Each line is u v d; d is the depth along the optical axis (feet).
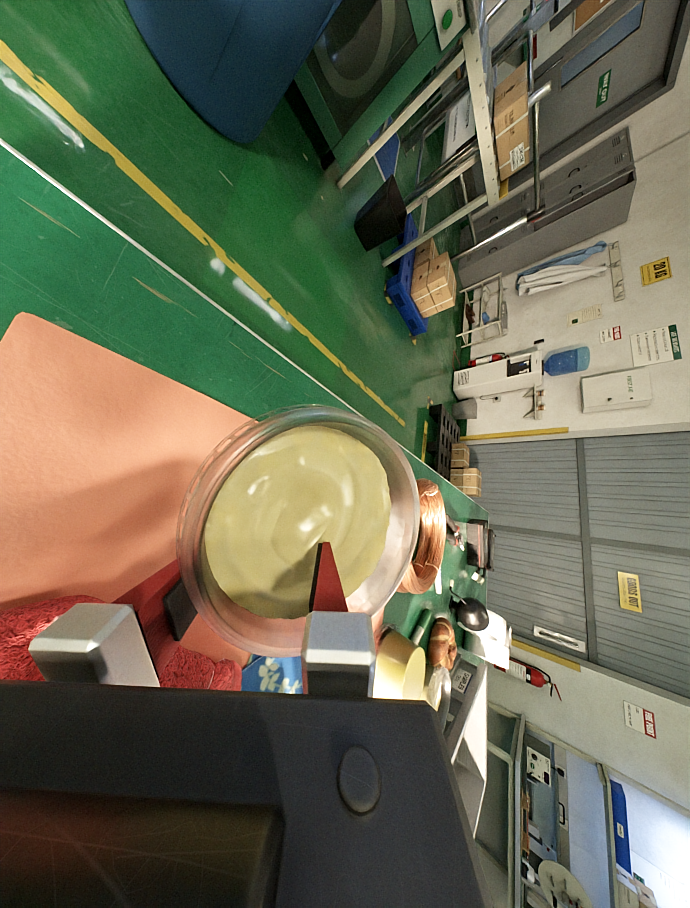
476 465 11.543
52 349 0.387
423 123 7.041
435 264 6.386
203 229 2.991
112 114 2.364
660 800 5.769
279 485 0.304
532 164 10.836
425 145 9.121
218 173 3.144
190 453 0.535
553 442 9.905
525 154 4.430
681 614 6.921
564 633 8.273
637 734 6.362
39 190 0.381
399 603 1.299
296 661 0.694
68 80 2.144
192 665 0.402
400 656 0.986
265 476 0.295
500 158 4.526
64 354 0.396
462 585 2.301
